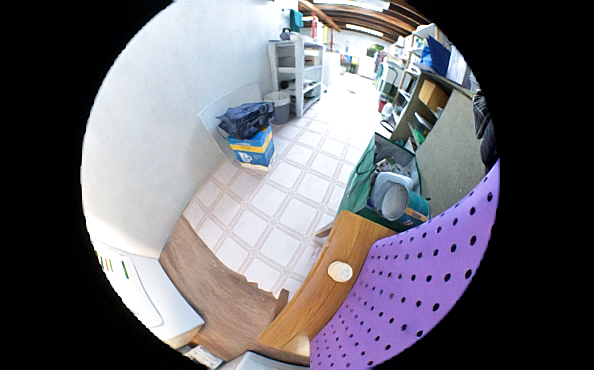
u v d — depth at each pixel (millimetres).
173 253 515
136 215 301
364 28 1200
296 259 568
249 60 652
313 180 834
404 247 104
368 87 2311
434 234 58
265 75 898
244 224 684
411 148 712
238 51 519
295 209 730
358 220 256
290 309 151
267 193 795
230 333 220
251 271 527
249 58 638
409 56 468
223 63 504
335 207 722
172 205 609
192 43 224
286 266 548
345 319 91
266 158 780
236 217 708
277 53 789
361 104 1544
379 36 1363
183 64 286
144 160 337
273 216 710
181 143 559
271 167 907
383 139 510
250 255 581
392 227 303
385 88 1553
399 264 92
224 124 674
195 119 581
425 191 320
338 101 1544
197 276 459
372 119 1294
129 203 251
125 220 202
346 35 2231
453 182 149
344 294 161
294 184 823
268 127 702
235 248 600
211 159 856
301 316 138
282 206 743
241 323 301
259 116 602
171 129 453
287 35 547
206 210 729
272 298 436
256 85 806
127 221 218
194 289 393
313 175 855
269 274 521
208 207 742
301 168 891
